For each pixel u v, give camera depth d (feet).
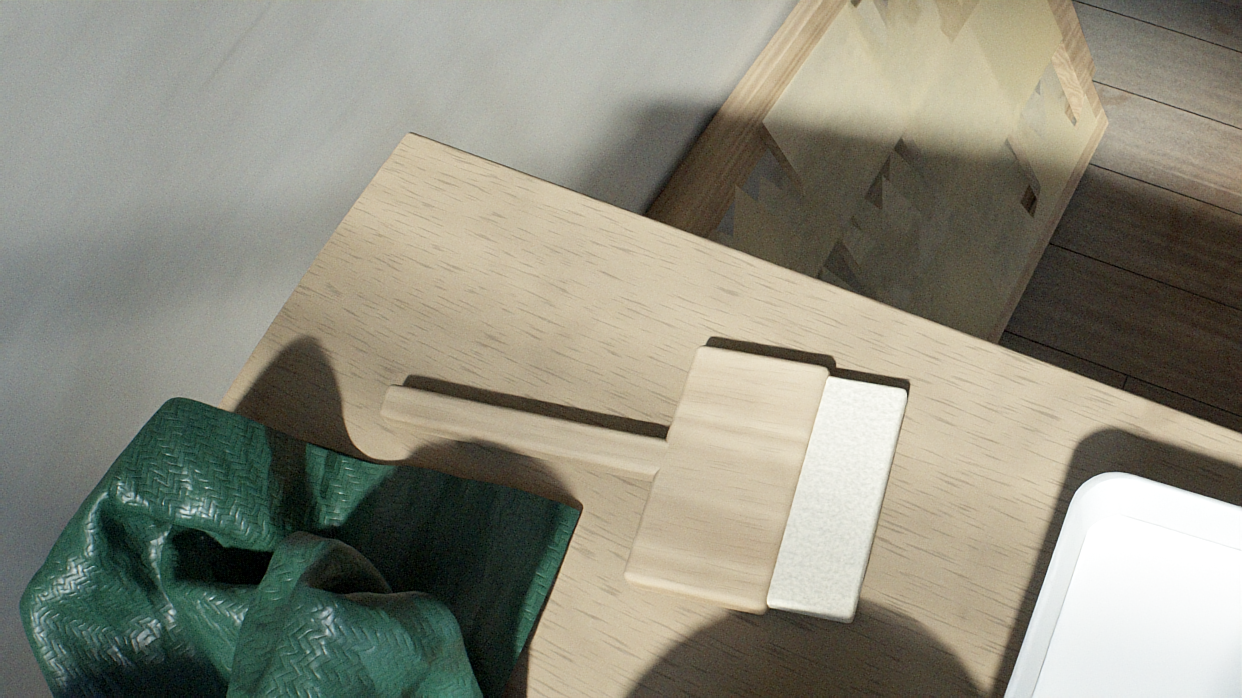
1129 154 4.508
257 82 1.504
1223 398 4.013
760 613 1.254
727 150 2.857
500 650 1.205
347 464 1.333
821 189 3.179
